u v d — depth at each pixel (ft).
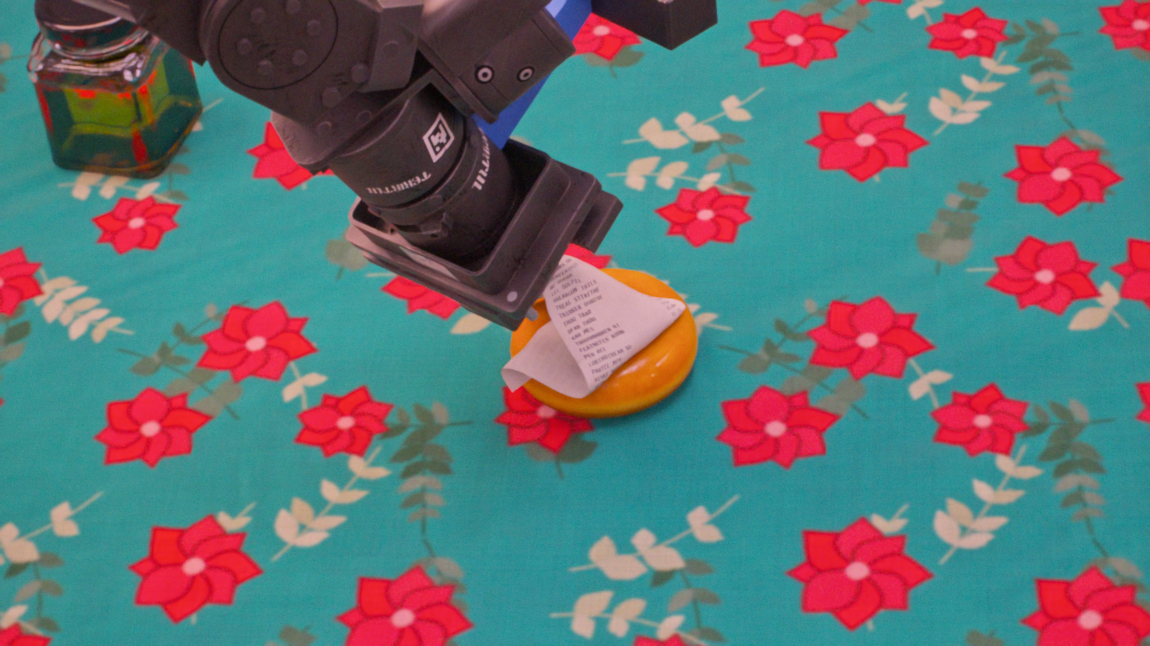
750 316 4.154
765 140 4.476
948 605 3.676
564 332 3.939
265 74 3.259
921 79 4.565
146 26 3.211
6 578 3.871
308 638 3.736
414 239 3.627
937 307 4.131
